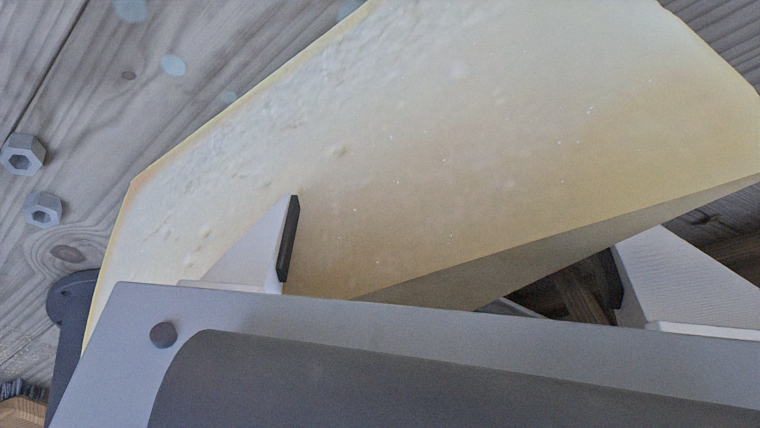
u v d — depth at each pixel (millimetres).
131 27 220
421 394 66
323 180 171
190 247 218
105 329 122
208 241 209
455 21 155
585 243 111
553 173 116
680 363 74
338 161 169
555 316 1665
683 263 104
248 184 204
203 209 222
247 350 83
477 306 135
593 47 121
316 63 201
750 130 94
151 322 118
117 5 212
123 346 116
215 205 216
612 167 108
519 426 59
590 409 60
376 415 65
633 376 75
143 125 262
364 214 152
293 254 168
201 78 233
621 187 105
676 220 1366
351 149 167
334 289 149
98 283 273
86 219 333
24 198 328
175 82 238
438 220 132
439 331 90
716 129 97
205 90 238
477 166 130
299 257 165
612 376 76
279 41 212
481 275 125
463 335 88
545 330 84
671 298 100
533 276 122
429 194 137
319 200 168
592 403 61
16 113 271
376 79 171
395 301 140
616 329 80
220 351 84
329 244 158
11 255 385
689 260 105
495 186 124
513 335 85
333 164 170
